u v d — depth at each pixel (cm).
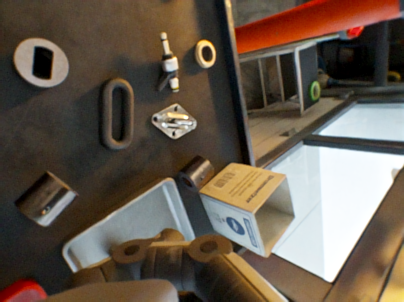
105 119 27.0
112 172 29.7
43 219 21.9
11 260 24.1
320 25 65.0
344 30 69.4
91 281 11.2
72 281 11.2
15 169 23.3
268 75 188.1
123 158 30.4
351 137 100.7
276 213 41.2
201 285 10.9
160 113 32.6
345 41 201.8
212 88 38.5
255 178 37.1
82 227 26.9
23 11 22.2
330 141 102.3
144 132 31.8
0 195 22.8
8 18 21.6
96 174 28.4
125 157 30.5
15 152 23.2
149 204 33.1
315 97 138.4
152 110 32.1
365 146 92.1
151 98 31.8
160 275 11.8
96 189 28.7
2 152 22.5
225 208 35.4
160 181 31.6
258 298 8.9
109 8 27.0
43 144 24.6
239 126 43.1
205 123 38.5
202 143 38.6
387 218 55.6
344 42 201.4
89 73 26.5
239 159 45.1
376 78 62.6
